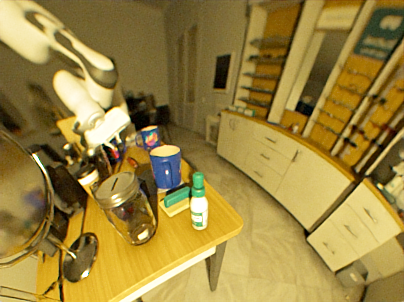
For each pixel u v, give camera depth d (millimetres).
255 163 1370
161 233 263
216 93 1302
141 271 223
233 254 1131
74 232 217
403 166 365
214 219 301
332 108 589
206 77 1117
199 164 1671
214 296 961
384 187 496
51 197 102
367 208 641
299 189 1144
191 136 2250
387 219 542
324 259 1185
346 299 1152
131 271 218
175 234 268
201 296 943
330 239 1034
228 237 304
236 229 300
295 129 907
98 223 243
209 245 279
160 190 316
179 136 2205
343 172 716
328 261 1154
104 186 131
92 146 201
